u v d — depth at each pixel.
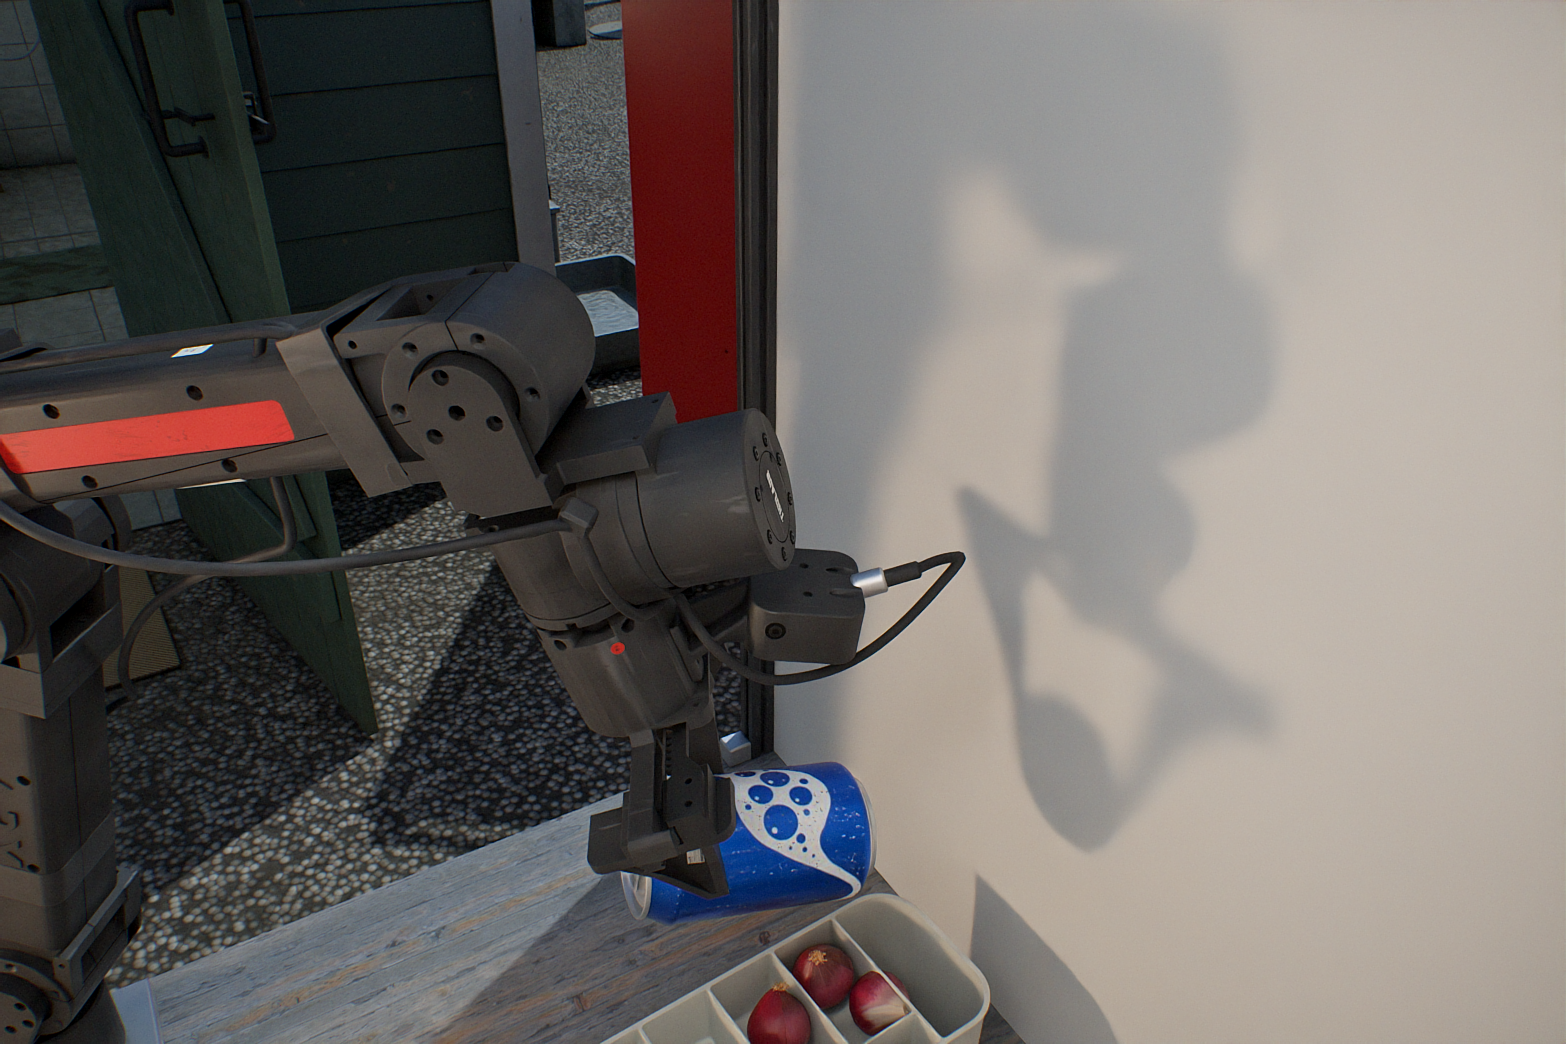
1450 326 0.404
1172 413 0.519
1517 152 0.372
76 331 3.489
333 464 0.454
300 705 2.129
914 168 0.629
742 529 0.437
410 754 2.026
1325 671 0.485
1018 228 0.572
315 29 2.351
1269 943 0.553
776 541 0.456
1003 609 0.662
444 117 2.544
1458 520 0.420
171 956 1.683
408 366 0.423
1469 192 0.388
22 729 0.549
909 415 0.692
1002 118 0.562
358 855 1.838
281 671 2.208
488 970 0.806
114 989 1.638
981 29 0.559
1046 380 0.583
